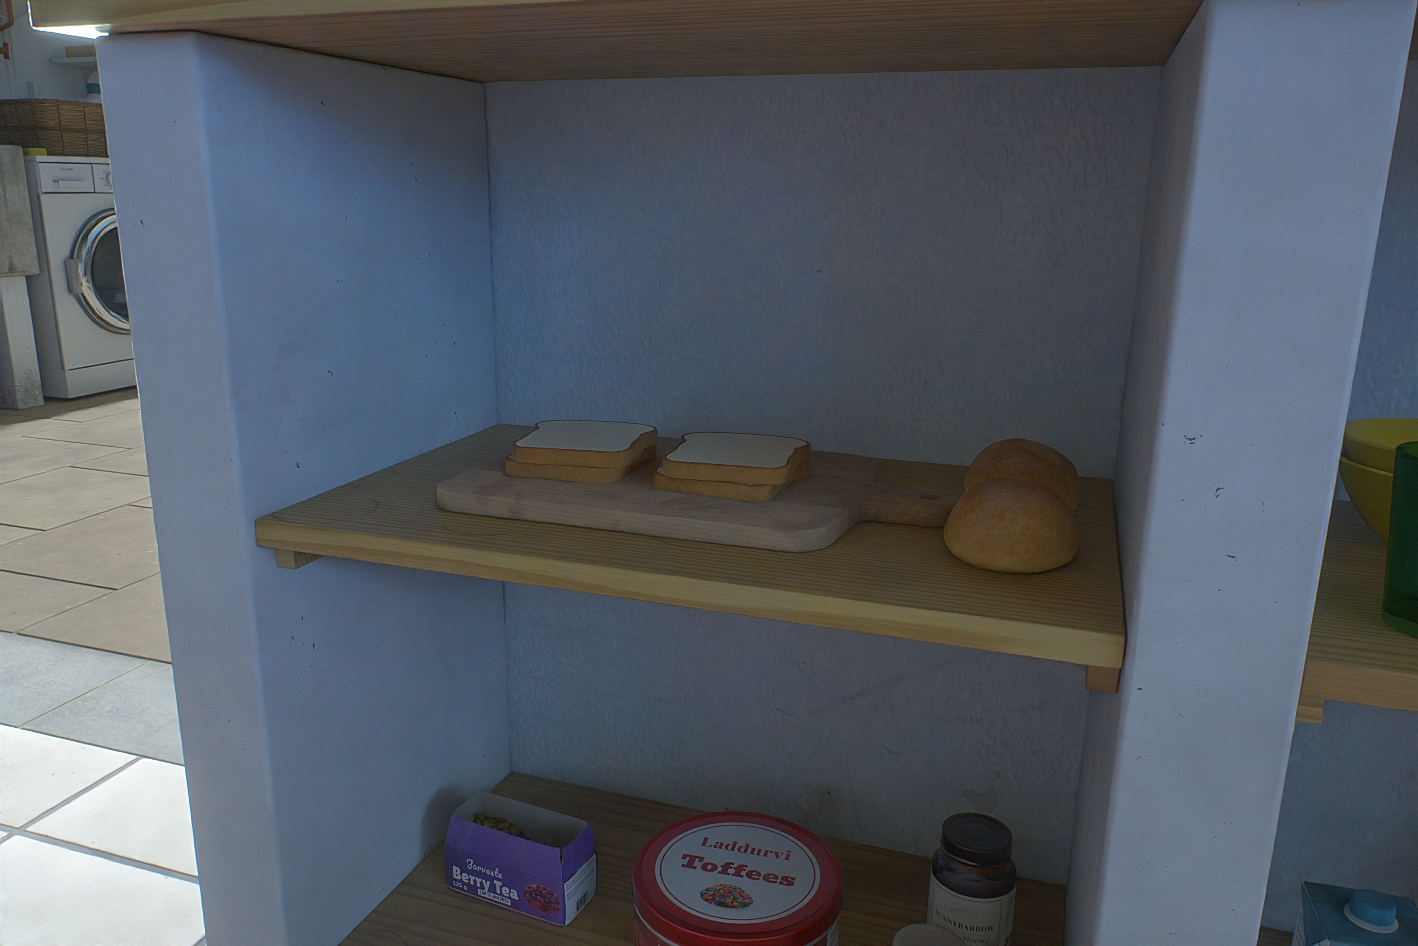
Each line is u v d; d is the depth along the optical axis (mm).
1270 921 1019
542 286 1114
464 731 1163
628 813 1190
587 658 1205
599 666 1203
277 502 849
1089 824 810
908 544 782
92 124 3953
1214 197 547
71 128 3862
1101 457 970
